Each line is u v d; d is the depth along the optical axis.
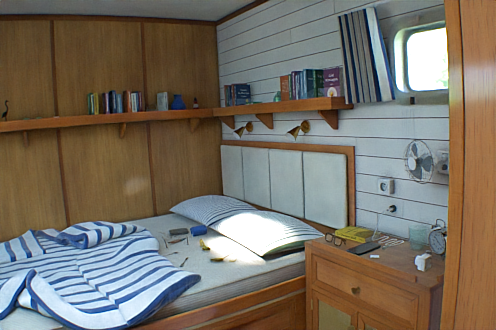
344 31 1.671
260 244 1.783
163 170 2.808
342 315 1.575
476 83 0.352
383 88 1.574
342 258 1.522
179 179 2.881
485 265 0.363
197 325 1.485
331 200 1.984
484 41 0.338
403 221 1.662
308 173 2.119
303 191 2.190
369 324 1.435
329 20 1.900
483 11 0.334
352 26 1.636
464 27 0.354
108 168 2.595
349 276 1.514
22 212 2.315
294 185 2.239
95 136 2.530
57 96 2.374
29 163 2.317
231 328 1.575
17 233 2.306
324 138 2.046
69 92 2.412
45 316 1.296
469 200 0.374
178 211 2.660
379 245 1.585
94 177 2.549
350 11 1.666
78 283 1.522
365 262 1.415
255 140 2.633
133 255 1.757
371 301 1.422
